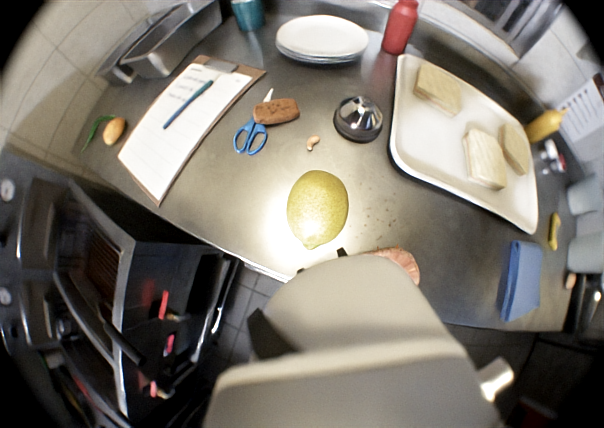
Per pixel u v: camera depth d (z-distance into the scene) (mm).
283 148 289
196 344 675
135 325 280
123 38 325
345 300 52
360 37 305
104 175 300
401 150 277
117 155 303
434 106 295
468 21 196
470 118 294
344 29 318
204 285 730
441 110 292
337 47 305
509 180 265
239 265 1133
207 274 739
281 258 259
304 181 212
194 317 702
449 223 259
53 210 241
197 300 717
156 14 317
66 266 308
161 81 344
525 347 811
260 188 278
